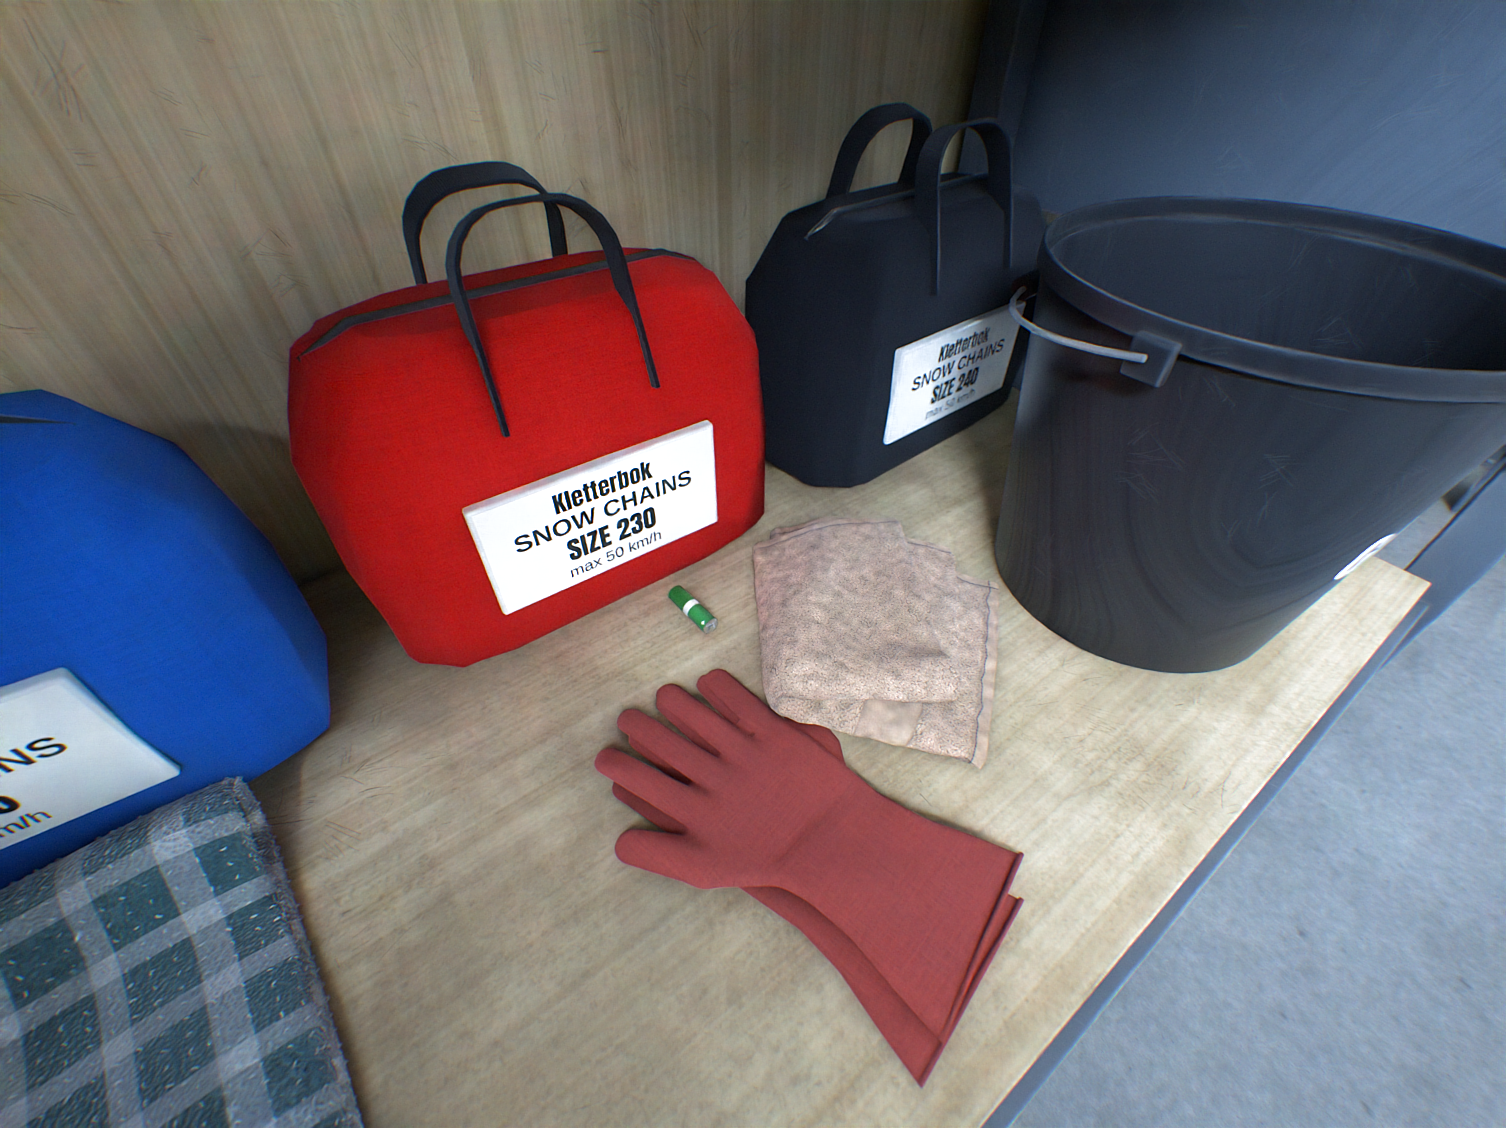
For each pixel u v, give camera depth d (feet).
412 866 1.230
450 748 1.413
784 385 1.840
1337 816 1.901
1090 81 2.054
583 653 1.605
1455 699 2.198
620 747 1.414
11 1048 0.966
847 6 1.882
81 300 1.284
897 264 1.644
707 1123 0.957
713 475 1.587
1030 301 2.065
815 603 1.545
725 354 1.451
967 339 1.916
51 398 1.048
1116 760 1.386
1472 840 1.848
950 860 1.187
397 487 1.172
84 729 1.031
